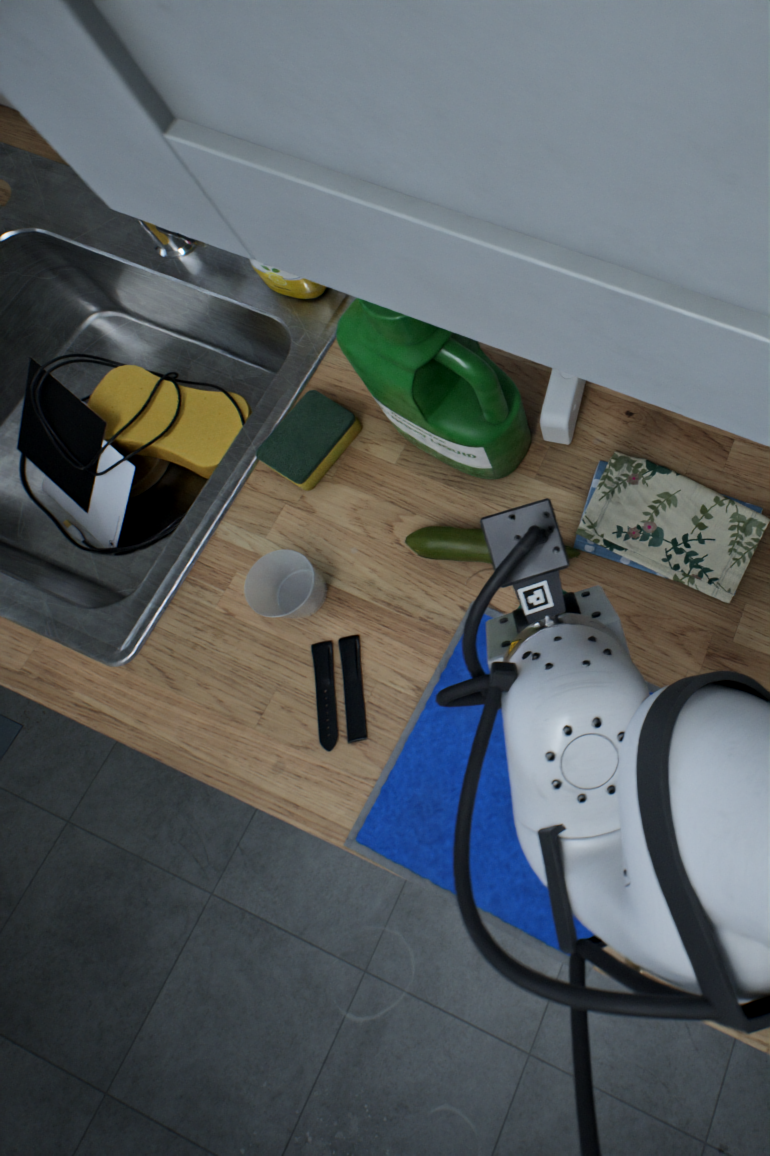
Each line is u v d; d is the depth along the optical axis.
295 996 1.421
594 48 0.157
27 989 1.426
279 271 0.875
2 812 1.538
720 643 0.777
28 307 1.032
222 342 1.071
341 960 1.442
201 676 0.766
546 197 0.209
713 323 0.218
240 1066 1.382
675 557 0.800
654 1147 1.337
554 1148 1.337
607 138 0.179
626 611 0.789
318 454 0.821
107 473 0.948
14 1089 1.370
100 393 0.969
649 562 0.799
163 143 0.249
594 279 0.223
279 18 0.186
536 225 0.223
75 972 1.436
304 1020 1.407
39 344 1.064
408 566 0.807
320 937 1.456
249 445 0.857
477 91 0.182
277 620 0.786
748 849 0.267
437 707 0.752
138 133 0.249
